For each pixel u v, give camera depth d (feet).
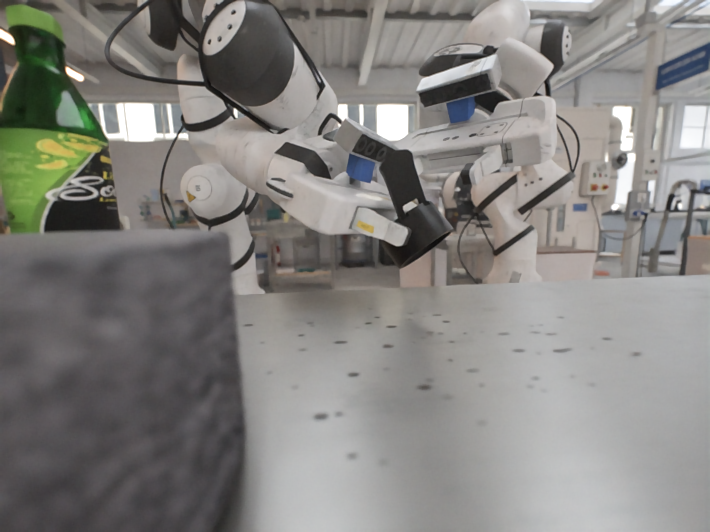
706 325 0.733
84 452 0.169
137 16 13.806
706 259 7.692
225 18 0.946
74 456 0.165
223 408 0.286
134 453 0.192
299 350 0.649
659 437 0.376
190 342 0.233
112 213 0.778
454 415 0.427
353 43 16.439
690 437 0.375
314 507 0.296
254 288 2.431
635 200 9.470
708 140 22.082
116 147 18.494
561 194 2.564
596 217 9.704
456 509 0.291
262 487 0.320
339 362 0.591
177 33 1.803
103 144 0.756
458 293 1.086
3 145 0.641
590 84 19.916
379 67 19.050
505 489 0.310
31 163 0.650
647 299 0.957
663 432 0.384
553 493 0.305
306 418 0.428
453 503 0.297
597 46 17.331
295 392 0.493
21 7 0.653
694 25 15.161
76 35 15.139
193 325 0.238
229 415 0.304
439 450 0.364
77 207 0.700
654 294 1.012
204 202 1.970
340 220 0.853
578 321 0.780
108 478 0.180
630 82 20.508
